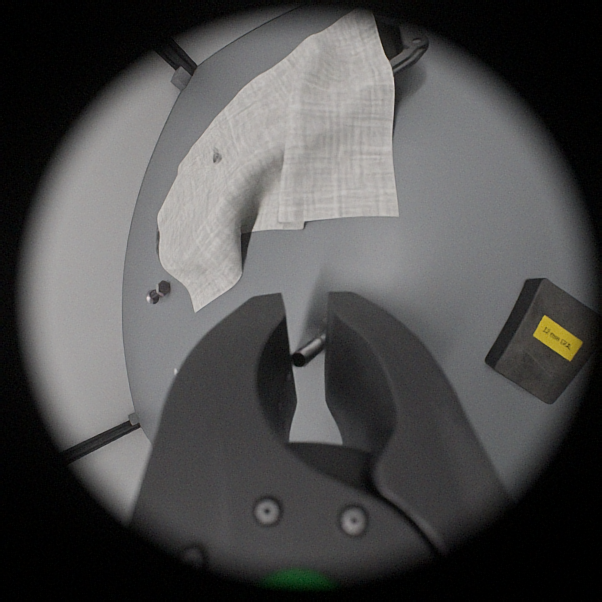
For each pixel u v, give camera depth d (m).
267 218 0.163
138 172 0.318
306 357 0.086
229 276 0.175
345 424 0.078
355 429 0.062
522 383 0.072
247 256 0.176
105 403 0.401
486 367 0.097
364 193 0.128
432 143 0.101
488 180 0.087
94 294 0.327
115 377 0.432
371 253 0.131
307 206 0.142
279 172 0.137
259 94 0.129
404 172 0.115
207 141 0.157
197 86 0.241
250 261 0.174
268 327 0.058
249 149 0.126
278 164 0.127
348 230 0.137
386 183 0.120
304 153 0.114
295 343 0.160
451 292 0.109
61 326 0.259
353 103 0.092
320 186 0.136
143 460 0.416
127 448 0.419
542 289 0.067
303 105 0.091
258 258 0.170
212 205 0.138
